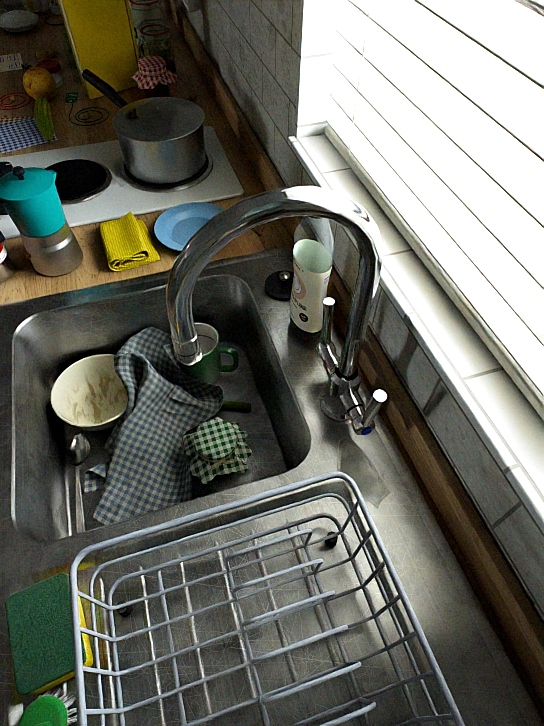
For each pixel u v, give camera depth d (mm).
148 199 954
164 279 823
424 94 535
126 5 1138
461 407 485
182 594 528
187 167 960
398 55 586
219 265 845
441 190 564
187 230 900
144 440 772
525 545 458
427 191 572
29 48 1421
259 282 820
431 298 564
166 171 947
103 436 827
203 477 727
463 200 496
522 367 469
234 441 724
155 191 967
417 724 441
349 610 521
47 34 1487
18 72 1322
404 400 609
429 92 534
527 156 442
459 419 516
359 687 479
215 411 842
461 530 538
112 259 818
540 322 447
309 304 679
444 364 505
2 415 659
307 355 725
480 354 514
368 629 510
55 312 783
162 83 1157
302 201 369
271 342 743
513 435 455
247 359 928
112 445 779
